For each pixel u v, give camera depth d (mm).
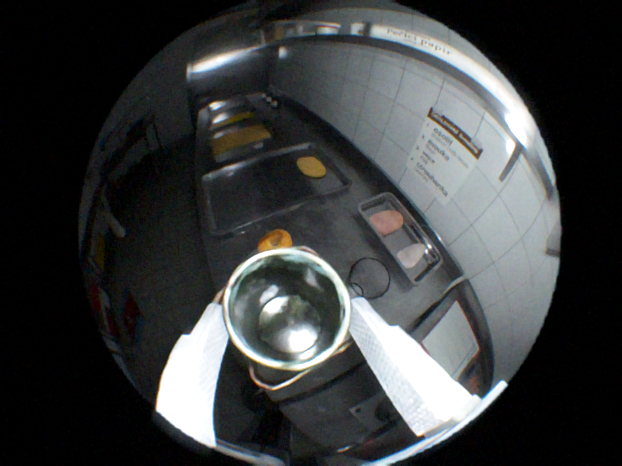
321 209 625
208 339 71
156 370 615
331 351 95
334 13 272
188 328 1020
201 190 620
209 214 547
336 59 573
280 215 595
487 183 332
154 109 1241
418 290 507
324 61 641
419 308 476
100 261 611
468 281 469
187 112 1823
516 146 93
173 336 937
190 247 1377
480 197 373
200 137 833
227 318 97
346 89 653
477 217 404
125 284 978
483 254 409
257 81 1215
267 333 179
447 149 414
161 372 641
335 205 641
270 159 734
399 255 535
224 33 431
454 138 372
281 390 326
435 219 570
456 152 389
